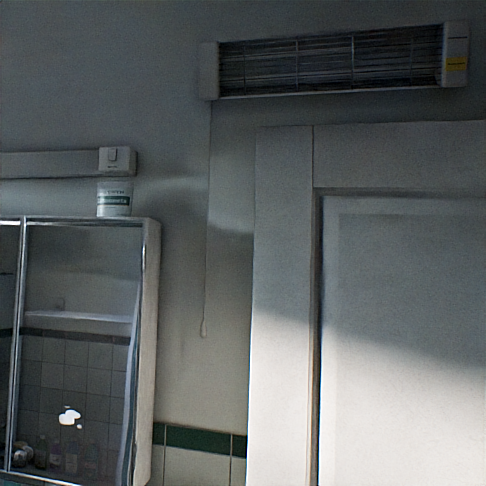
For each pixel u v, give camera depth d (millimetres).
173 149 1411
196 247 1361
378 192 1104
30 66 1591
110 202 1345
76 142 1511
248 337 1293
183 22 1440
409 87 1159
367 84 1186
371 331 1079
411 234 1075
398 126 1102
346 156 1127
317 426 1097
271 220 1161
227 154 1360
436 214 1065
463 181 1053
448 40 1112
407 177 1086
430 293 1053
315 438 1096
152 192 1418
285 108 1323
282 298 1136
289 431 1103
